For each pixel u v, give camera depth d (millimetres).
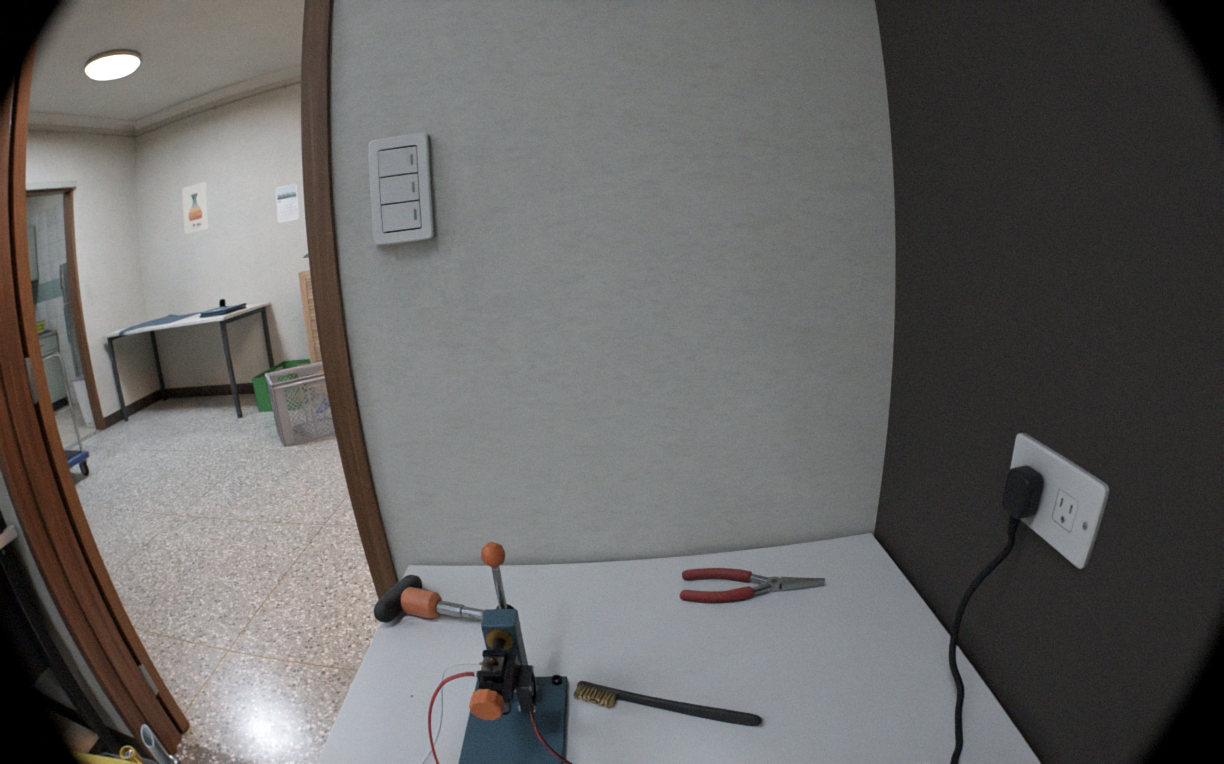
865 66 574
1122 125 248
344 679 1388
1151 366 256
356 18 544
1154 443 252
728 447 684
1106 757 232
